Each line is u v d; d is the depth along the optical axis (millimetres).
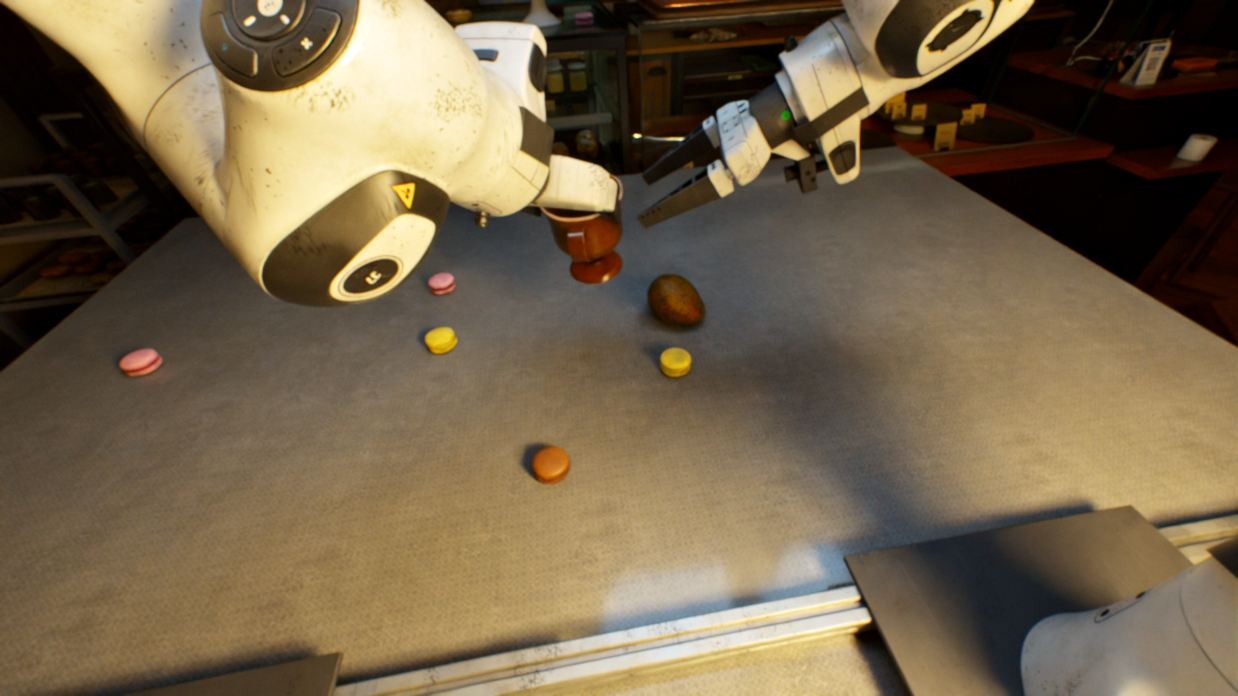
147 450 608
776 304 783
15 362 746
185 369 719
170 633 447
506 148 297
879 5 315
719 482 541
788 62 414
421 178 260
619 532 501
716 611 414
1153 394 613
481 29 333
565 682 380
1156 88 1427
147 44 234
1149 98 1452
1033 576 420
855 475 541
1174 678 270
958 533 487
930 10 303
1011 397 618
